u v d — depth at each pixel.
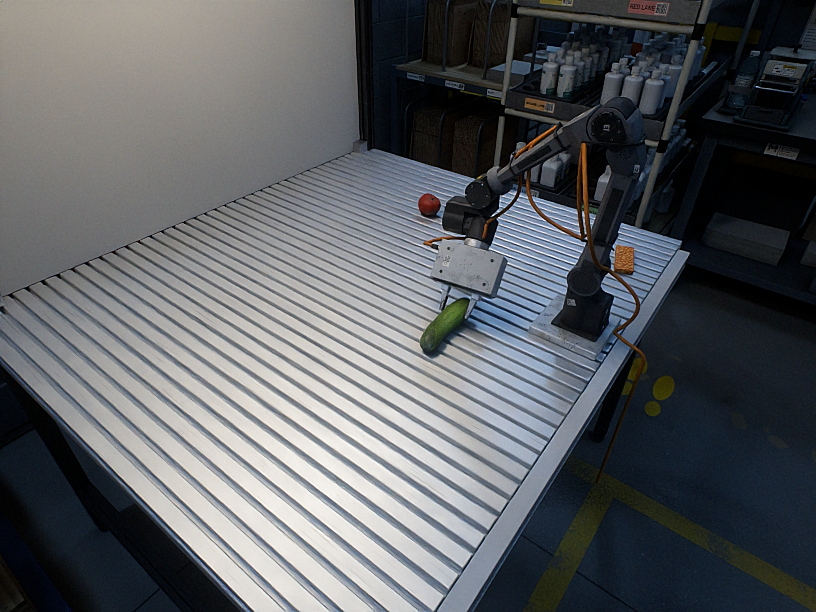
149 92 1.226
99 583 1.432
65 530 1.552
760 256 2.434
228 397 0.913
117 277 1.205
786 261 2.449
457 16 2.782
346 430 0.857
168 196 1.363
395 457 0.816
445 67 2.908
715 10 2.598
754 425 1.921
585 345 1.011
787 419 1.946
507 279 1.224
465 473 0.808
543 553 1.520
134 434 0.844
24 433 1.832
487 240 1.048
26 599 1.225
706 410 1.976
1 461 1.743
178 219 1.411
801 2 2.270
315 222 1.436
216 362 0.982
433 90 3.554
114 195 1.249
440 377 0.960
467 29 2.897
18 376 0.956
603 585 1.449
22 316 1.084
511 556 1.511
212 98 1.360
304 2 1.476
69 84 1.089
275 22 1.425
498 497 0.762
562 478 1.724
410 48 3.205
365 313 1.116
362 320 1.091
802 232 2.952
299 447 0.828
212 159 1.427
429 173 1.727
